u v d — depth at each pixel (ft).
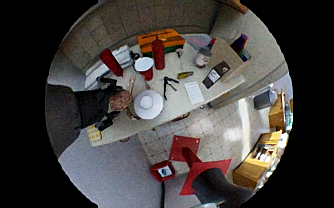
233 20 0.641
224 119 4.127
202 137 3.887
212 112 4.226
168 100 1.225
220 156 3.549
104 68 1.142
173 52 1.485
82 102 0.251
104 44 1.055
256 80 1.111
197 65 1.345
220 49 0.925
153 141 3.815
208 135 3.910
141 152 3.392
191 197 1.332
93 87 1.235
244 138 3.755
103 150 1.298
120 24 0.828
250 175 1.269
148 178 2.351
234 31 0.920
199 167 1.168
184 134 3.931
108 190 0.522
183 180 2.667
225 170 1.095
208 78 1.109
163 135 3.905
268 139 2.100
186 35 1.719
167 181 2.945
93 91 0.373
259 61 0.764
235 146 3.656
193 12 0.976
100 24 0.509
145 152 3.647
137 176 1.867
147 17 0.948
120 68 1.060
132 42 1.444
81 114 0.242
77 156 0.450
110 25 0.704
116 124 1.114
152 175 2.832
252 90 1.362
